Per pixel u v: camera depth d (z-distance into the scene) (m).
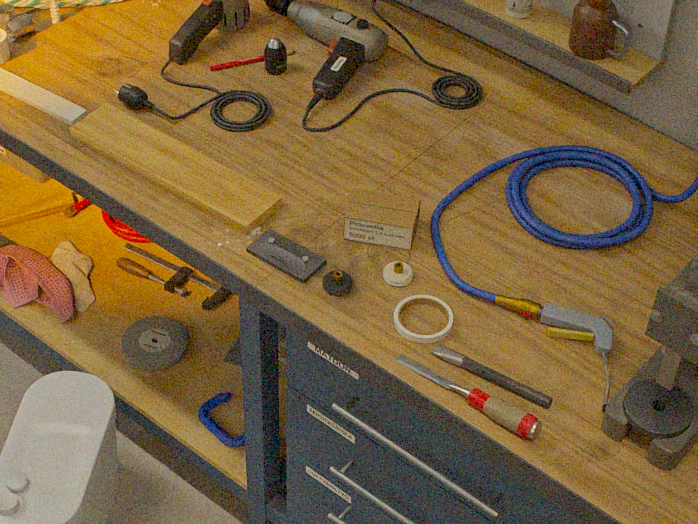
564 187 2.276
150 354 2.966
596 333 2.038
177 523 2.954
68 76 2.489
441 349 2.035
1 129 2.397
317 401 2.340
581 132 2.368
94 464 2.710
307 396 2.354
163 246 2.254
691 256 2.171
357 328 2.079
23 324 3.062
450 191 2.271
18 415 2.788
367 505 2.446
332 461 2.435
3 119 2.414
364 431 2.293
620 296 2.116
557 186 2.278
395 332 2.073
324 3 2.620
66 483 2.685
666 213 2.236
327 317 2.094
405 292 2.125
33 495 2.662
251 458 2.665
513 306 2.081
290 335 2.267
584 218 2.228
